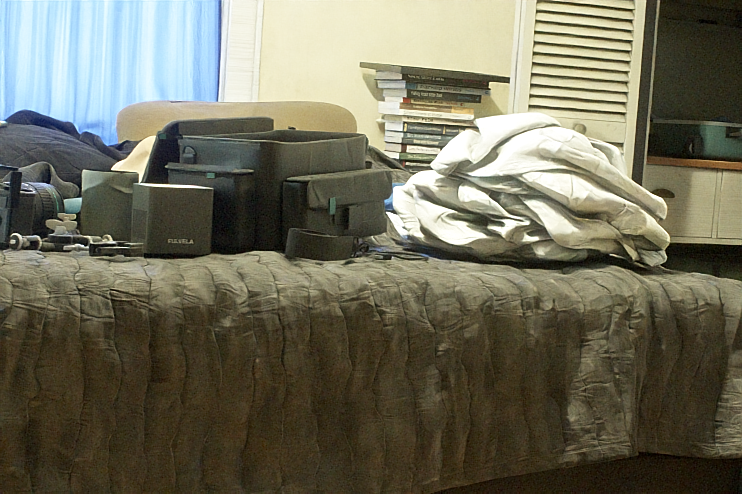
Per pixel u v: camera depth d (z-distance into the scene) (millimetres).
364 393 1885
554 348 1989
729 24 4959
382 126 4083
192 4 3844
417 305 1909
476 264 2127
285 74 3952
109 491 1754
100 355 1734
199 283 1802
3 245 1891
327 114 3754
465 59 4161
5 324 1690
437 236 2211
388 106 3919
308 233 1960
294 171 2098
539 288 1998
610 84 3767
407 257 2133
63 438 1729
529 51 3662
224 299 1802
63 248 1871
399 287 1912
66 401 1723
